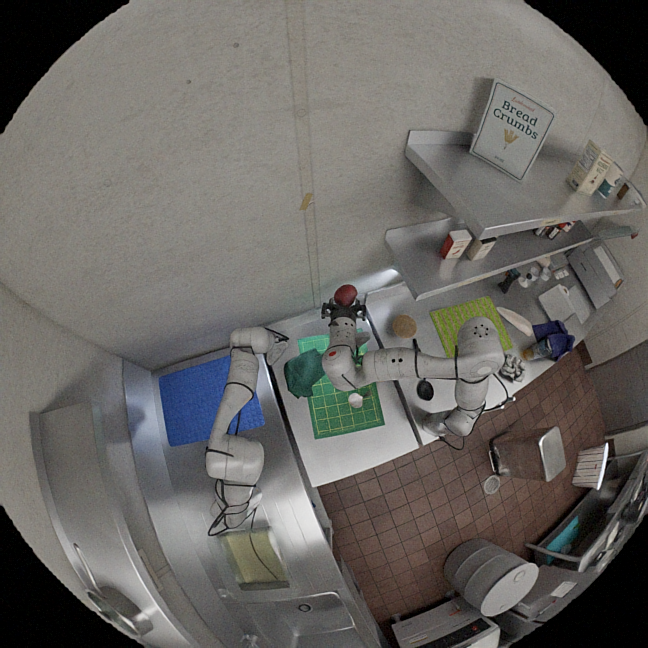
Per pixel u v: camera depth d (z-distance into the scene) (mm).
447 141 517
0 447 157
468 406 594
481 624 531
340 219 704
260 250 710
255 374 574
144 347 921
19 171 160
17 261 304
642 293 1030
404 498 1599
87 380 655
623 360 1373
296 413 1049
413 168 595
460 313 1225
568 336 988
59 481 304
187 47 196
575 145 545
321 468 953
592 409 1721
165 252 572
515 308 1239
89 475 331
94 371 710
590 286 1365
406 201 710
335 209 662
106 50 108
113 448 661
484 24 193
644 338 1052
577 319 1204
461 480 1624
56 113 142
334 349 595
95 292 557
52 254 376
